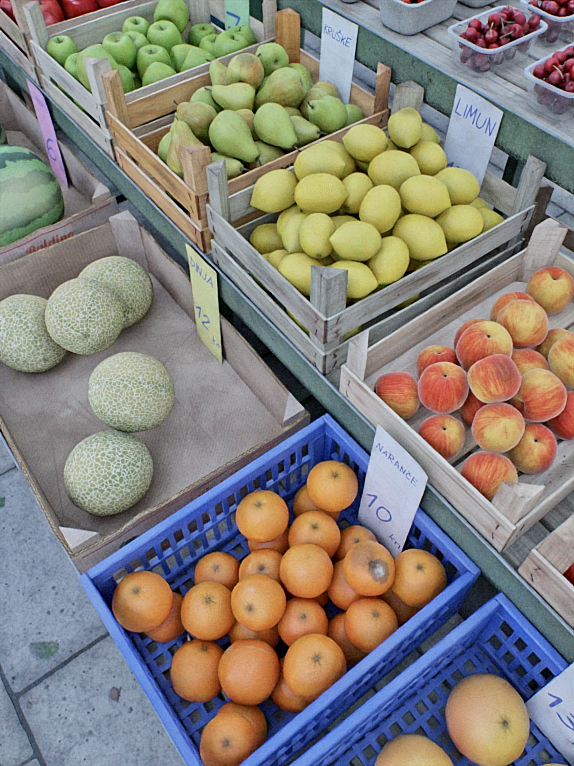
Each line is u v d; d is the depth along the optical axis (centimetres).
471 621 77.6
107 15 136.7
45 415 115.8
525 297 94.5
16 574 146.1
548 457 80.3
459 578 80.8
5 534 151.8
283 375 178.5
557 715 79.5
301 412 99.8
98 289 107.8
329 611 95.4
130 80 124.4
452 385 81.2
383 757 77.2
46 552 149.1
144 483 99.6
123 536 90.8
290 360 99.1
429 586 82.7
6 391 119.1
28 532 152.1
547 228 95.7
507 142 98.0
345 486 91.6
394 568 83.4
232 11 139.0
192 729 85.3
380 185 90.5
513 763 83.0
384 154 95.8
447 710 81.4
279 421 113.3
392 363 95.3
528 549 78.7
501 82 102.2
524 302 88.0
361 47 113.5
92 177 137.5
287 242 92.3
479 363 80.1
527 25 101.5
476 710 78.1
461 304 97.9
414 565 83.8
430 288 104.3
